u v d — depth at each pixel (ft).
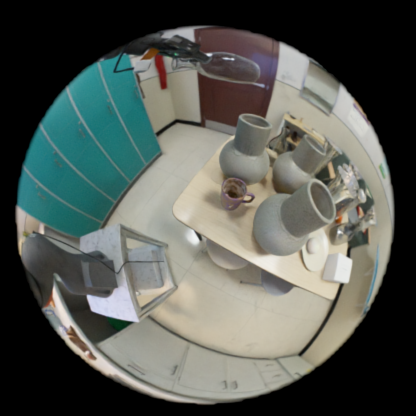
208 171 1.553
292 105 2.228
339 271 0.708
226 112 4.270
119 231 1.431
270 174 1.520
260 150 0.931
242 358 1.793
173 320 2.711
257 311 2.714
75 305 1.174
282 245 0.778
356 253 2.014
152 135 3.823
